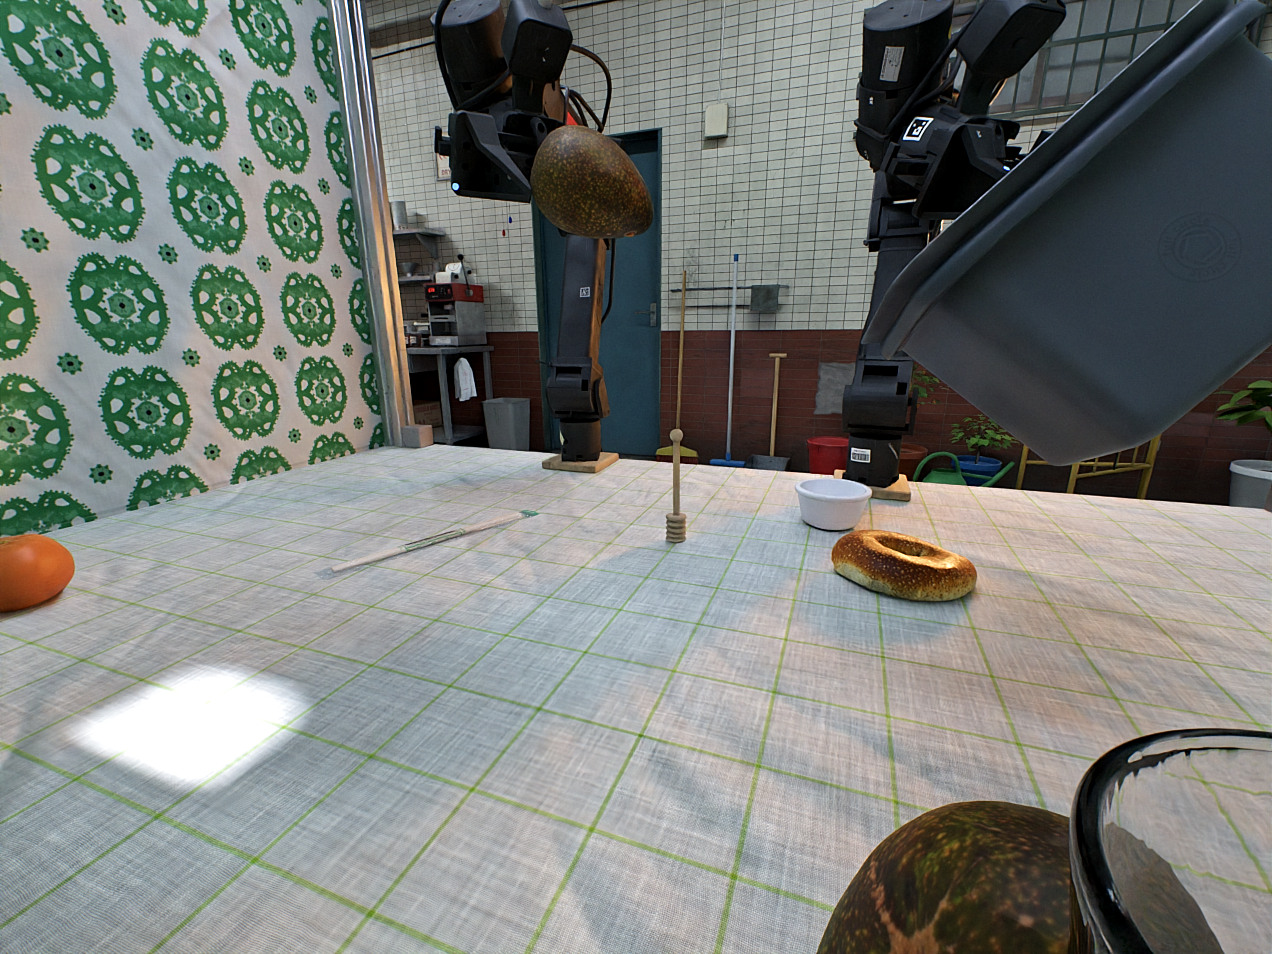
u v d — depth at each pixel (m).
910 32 0.407
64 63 0.569
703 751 0.278
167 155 0.660
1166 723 0.294
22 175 0.548
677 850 0.225
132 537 0.574
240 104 0.730
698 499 0.682
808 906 0.203
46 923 0.200
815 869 0.217
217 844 0.230
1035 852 0.127
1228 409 2.798
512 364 4.250
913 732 0.289
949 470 2.893
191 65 0.674
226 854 0.225
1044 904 0.117
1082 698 0.314
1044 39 0.386
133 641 0.381
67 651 0.370
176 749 0.282
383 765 0.271
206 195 0.703
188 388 0.703
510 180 0.437
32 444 0.573
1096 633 0.379
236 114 0.727
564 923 0.198
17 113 0.541
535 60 0.457
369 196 0.888
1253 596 0.428
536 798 0.251
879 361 0.656
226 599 0.440
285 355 0.820
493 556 0.517
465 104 0.500
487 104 0.506
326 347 0.883
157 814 0.244
